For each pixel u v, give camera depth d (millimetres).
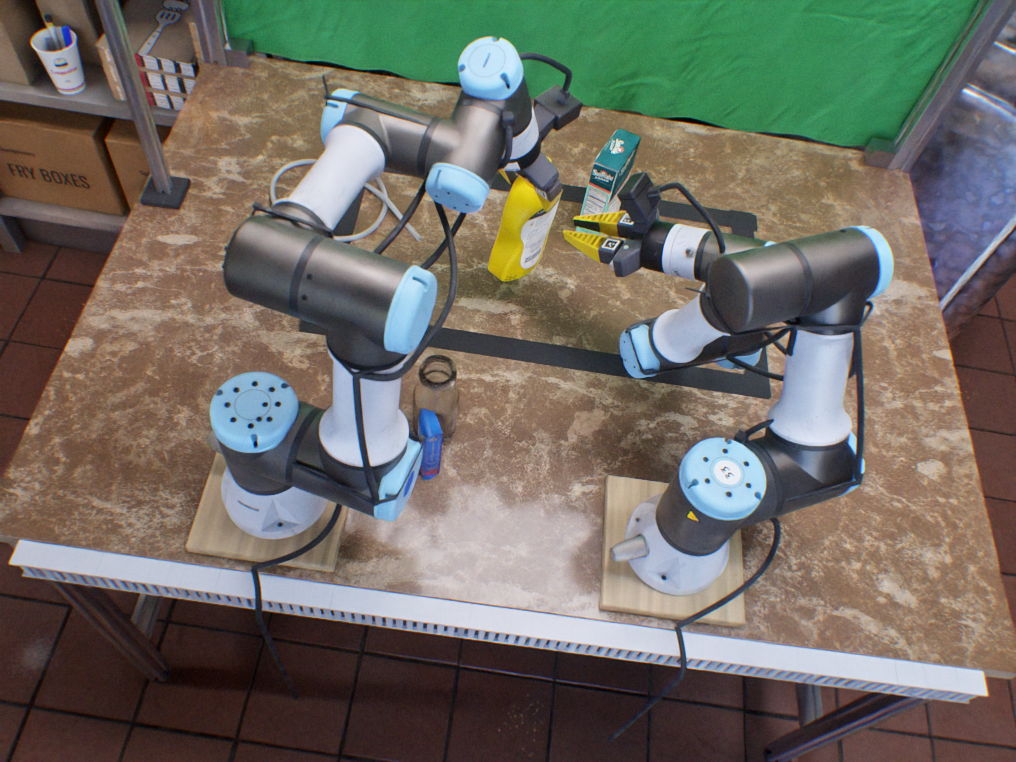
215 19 1402
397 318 685
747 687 1753
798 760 1683
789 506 915
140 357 1139
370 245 1290
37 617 1678
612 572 1026
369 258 701
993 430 2185
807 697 1537
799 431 893
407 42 1453
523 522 1067
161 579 982
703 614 981
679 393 1201
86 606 1238
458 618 995
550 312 1256
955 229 1676
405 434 852
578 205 1384
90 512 1014
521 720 1670
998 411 2219
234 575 994
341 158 791
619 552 985
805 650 1017
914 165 1641
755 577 978
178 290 1206
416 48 1458
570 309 1263
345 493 862
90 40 1711
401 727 1640
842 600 1054
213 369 1141
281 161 1368
